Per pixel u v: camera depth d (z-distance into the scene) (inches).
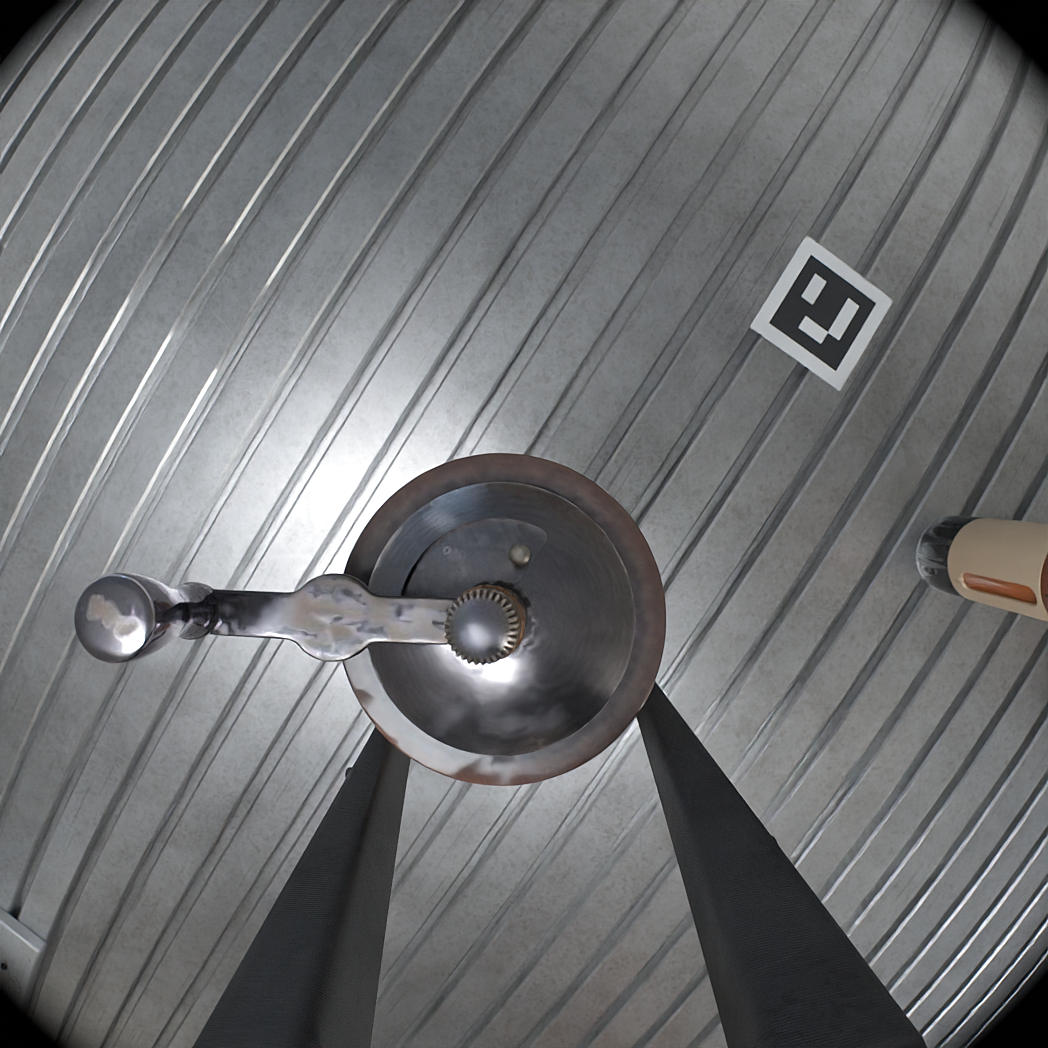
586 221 13.79
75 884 15.23
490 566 4.21
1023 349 14.20
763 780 14.94
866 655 14.73
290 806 14.76
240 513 14.17
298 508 14.18
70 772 14.82
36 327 13.70
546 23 13.38
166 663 14.42
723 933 3.12
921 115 13.68
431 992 15.27
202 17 13.37
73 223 13.52
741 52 13.50
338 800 4.44
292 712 14.64
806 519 14.43
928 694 14.86
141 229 13.58
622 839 15.49
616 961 15.28
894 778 15.02
